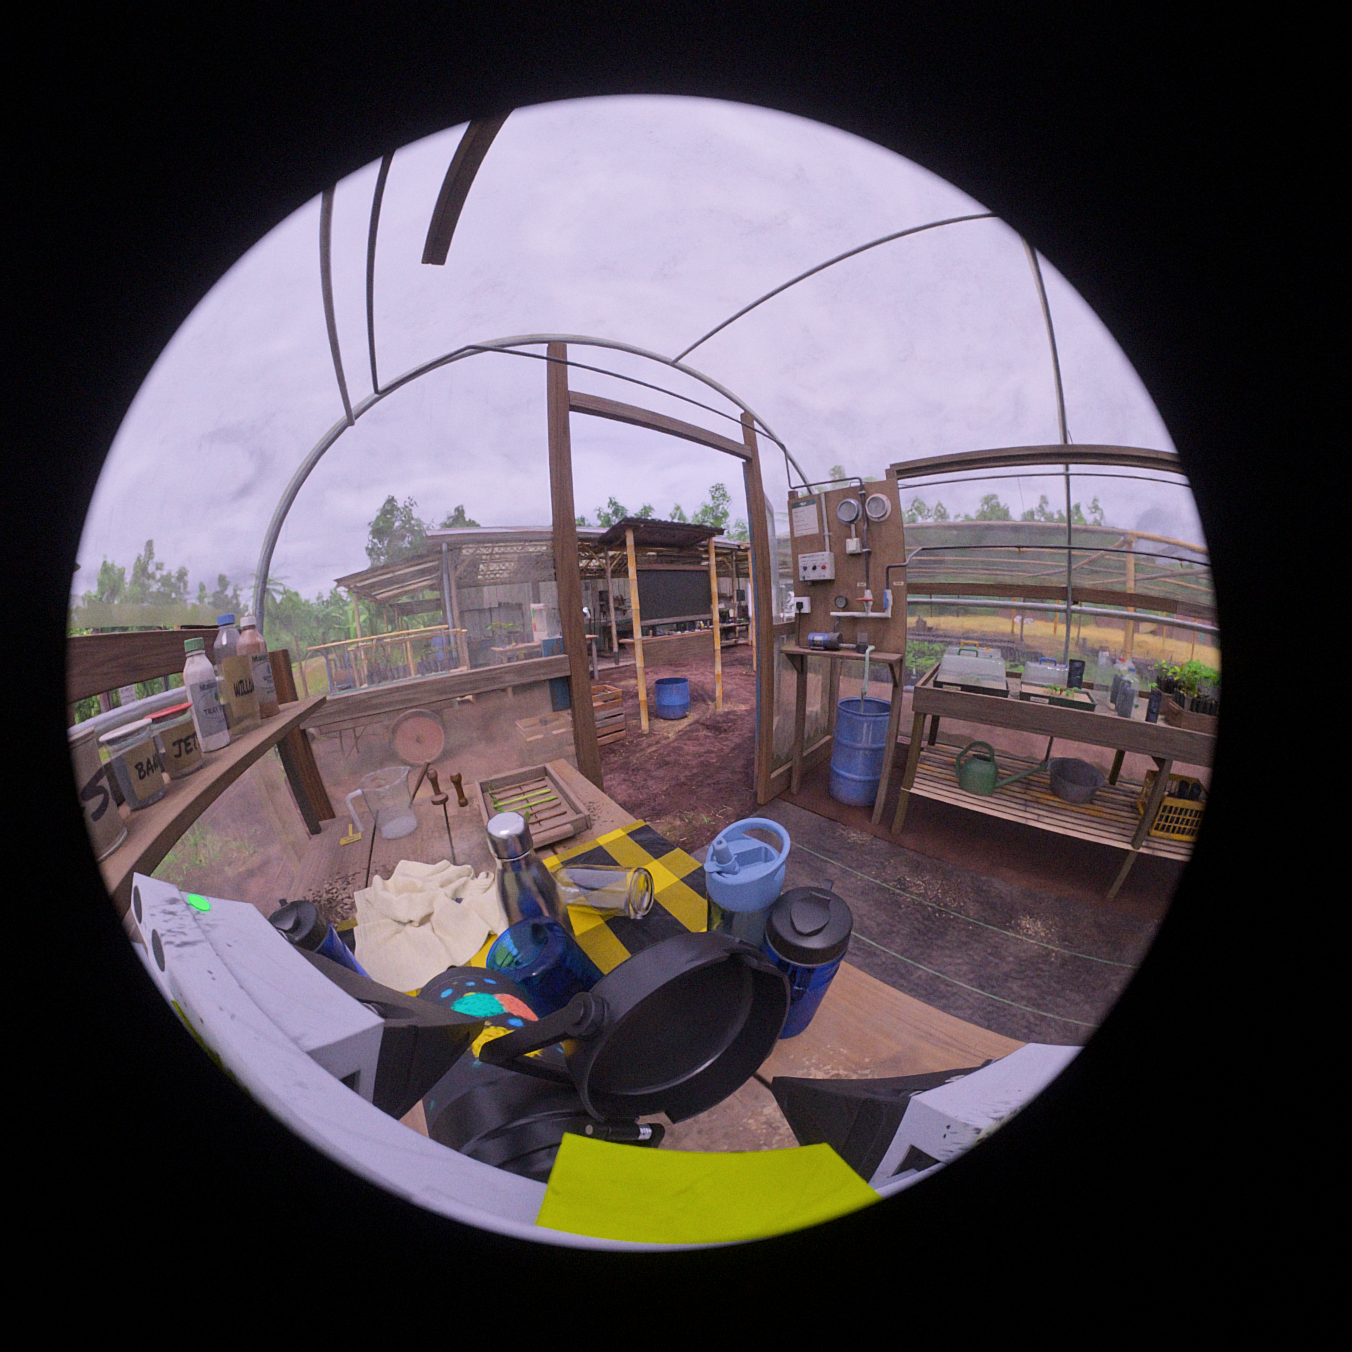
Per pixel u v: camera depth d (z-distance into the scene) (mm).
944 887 989
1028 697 892
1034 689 936
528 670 1050
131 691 970
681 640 3525
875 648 1446
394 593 8431
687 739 3102
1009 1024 312
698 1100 53
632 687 5326
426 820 682
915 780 1416
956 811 1432
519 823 268
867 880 1188
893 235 305
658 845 594
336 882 434
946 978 608
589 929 409
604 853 581
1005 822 1186
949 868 1078
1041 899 660
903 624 1308
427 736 2765
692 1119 149
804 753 2216
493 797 730
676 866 533
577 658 1143
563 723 2857
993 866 967
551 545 9764
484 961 341
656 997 73
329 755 2993
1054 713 756
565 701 1188
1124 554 1461
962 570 7131
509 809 729
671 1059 67
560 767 960
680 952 66
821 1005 249
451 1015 57
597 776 1242
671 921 416
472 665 8154
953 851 1165
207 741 237
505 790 818
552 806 726
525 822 275
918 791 1314
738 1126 134
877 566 1357
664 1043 70
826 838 1535
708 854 297
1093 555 2116
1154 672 1721
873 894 1101
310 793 681
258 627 573
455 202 143
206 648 362
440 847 588
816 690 4243
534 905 262
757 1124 132
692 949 67
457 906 398
